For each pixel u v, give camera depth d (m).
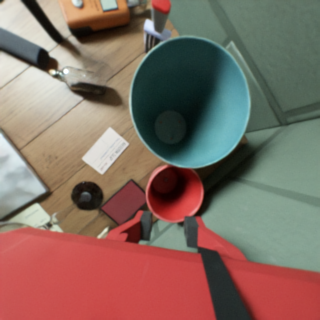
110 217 0.250
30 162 0.231
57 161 0.236
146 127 0.215
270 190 0.156
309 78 0.178
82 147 0.240
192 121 0.244
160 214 0.179
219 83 0.173
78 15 0.195
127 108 0.243
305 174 0.142
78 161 0.241
